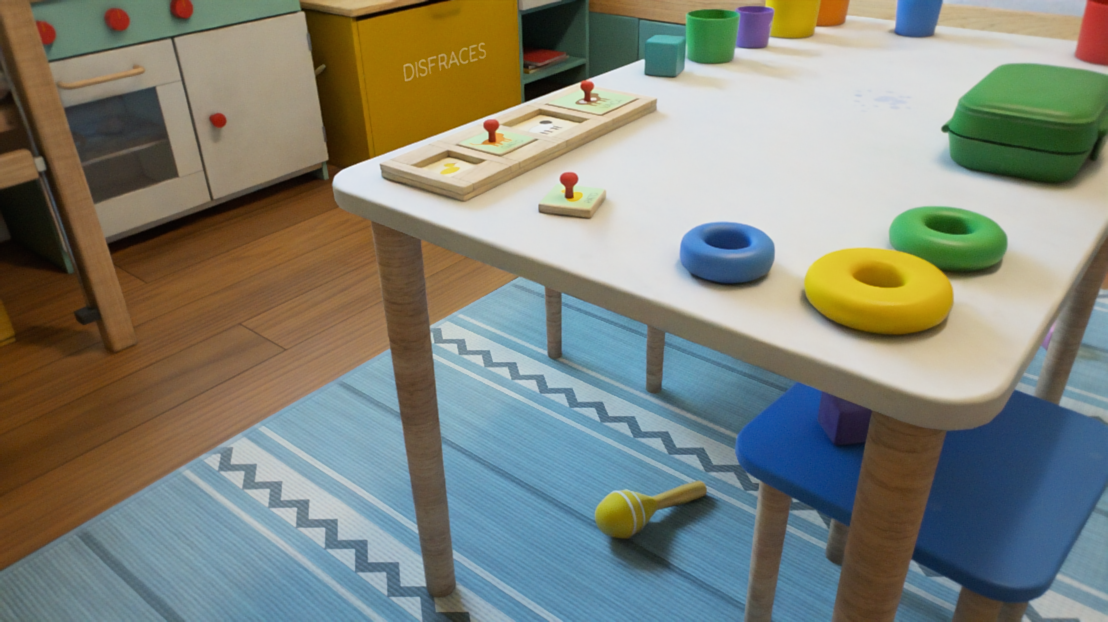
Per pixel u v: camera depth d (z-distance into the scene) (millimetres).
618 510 1042
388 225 702
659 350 1296
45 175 1322
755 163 753
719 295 550
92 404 1355
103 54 1657
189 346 1499
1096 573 1006
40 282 1724
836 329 510
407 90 2172
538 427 1270
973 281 558
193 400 1358
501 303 1595
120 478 1200
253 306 1618
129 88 1714
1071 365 1224
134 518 1123
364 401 1337
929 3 1117
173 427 1299
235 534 1094
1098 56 997
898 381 463
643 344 1461
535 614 973
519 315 1555
